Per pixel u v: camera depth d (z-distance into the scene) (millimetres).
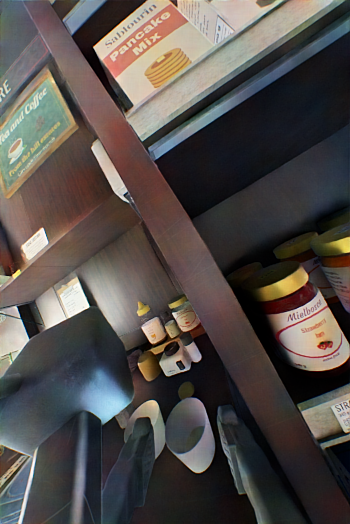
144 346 493
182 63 134
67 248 432
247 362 107
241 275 206
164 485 109
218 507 84
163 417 180
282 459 99
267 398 103
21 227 709
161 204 124
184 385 212
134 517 97
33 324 660
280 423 101
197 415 147
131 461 72
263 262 446
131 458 74
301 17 99
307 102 200
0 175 731
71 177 634
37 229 679
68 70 153
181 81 122
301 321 109
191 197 328
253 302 149
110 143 137
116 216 426
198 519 83
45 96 678
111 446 171
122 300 566
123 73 149
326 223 205
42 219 672
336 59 148
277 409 101
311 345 107
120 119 135
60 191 648
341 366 103
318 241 144
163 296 530
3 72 791
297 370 123
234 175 329
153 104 128
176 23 137
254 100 153
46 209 667
